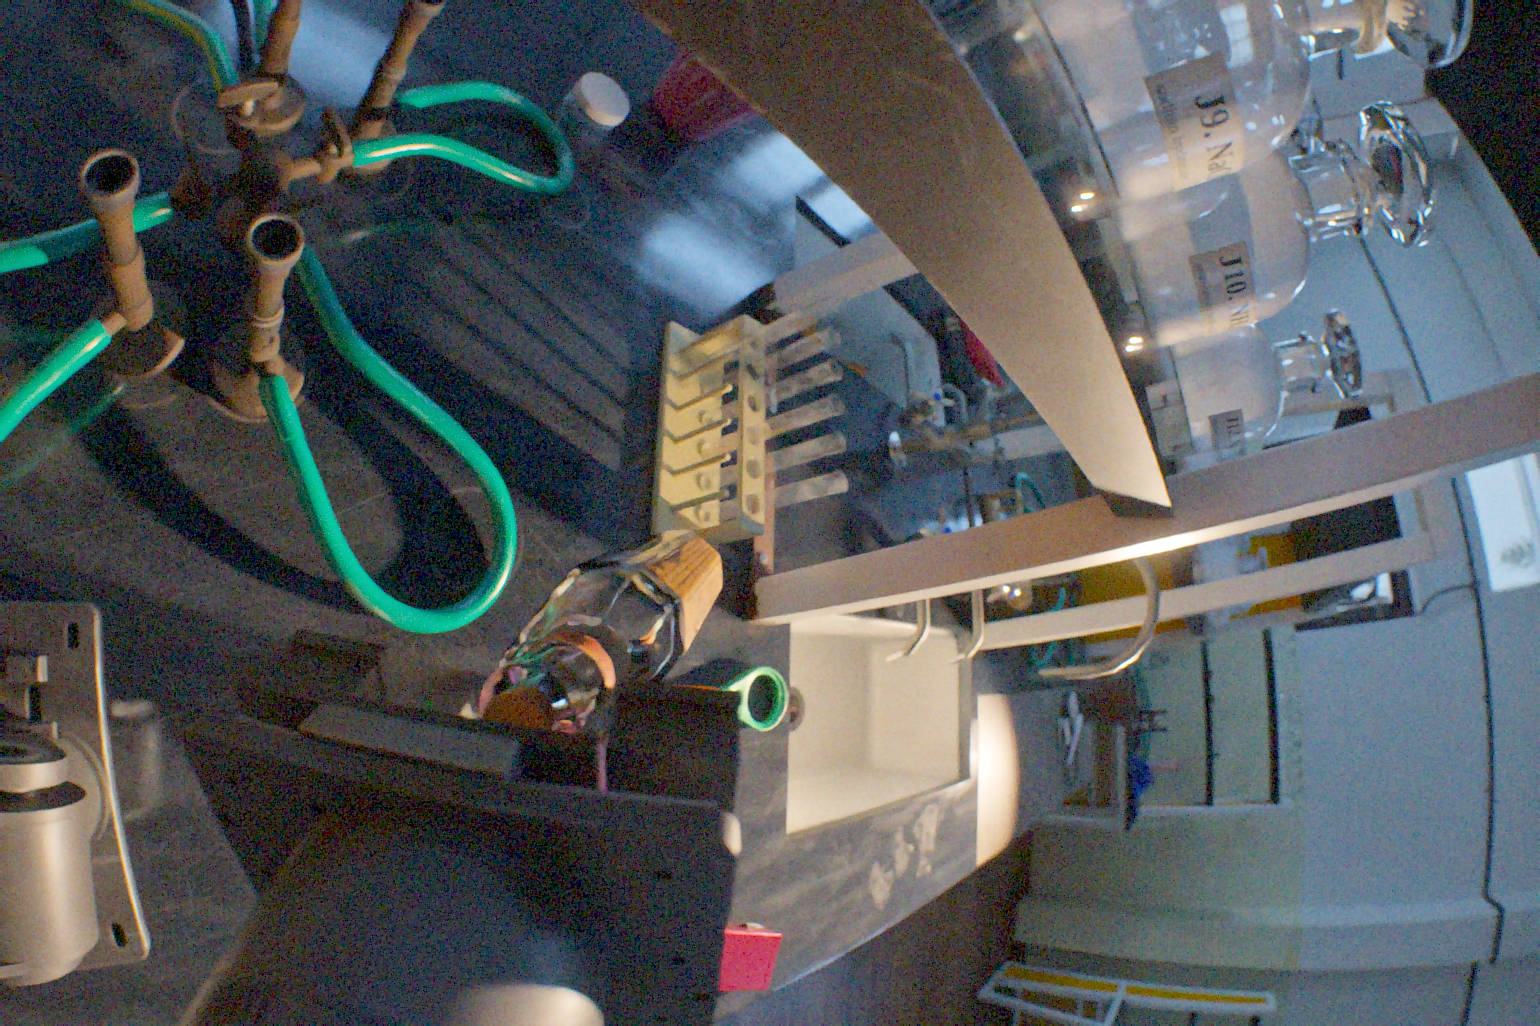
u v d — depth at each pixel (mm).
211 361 236
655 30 584
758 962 446
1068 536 359
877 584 456
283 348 268
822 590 492
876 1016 1852
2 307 143
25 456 158
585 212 472
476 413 376
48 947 75
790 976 505
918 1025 2068
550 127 434
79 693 164
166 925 172
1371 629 2099
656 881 79
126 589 197
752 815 510
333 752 75
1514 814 1312
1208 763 2252
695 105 537
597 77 435
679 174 576
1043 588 1344
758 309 637
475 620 354
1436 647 1827
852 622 751
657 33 586
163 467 219
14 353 151
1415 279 2055
